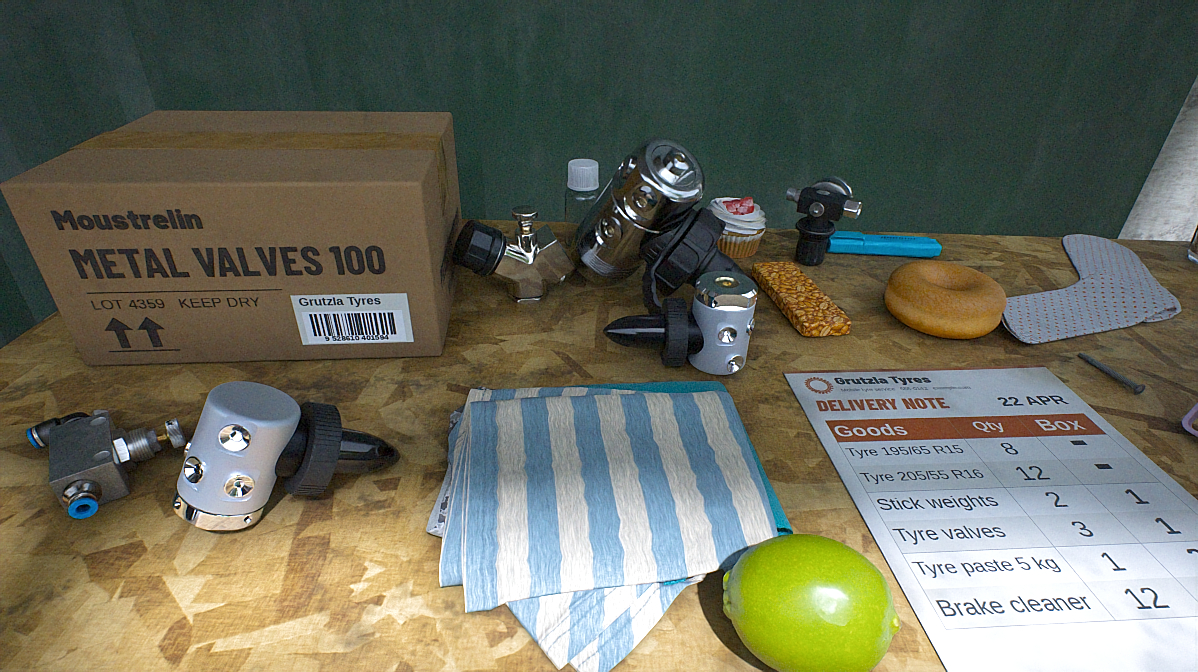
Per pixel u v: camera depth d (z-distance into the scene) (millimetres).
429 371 478
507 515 330
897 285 547
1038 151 816
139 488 372
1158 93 765
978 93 769
